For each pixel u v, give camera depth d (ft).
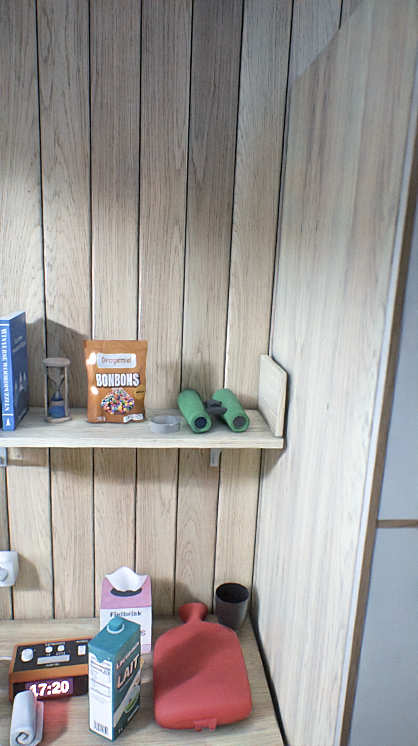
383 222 2.048
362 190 2.262
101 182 3.530
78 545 4.143
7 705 3.437
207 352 3.876
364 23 2.273
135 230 3.624
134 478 4.056
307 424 2.997
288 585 3.342
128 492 4.076
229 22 3.379
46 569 4.164
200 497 4.147
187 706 3.281
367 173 2.212
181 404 3.660
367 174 2.211
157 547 4.214
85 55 3.346
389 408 2.057
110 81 3.392
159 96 3.442
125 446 3.296
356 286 2.310
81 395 3.862
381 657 2.342
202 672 3.501
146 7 3.315
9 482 3.965
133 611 3.827
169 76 3.420
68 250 3.614
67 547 4.138
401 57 1.922
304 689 2.964
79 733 3.261
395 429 2.085
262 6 3.377
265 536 4.028
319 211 2.848
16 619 4.243
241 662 3.632
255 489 4.177
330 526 2.587
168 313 3.782
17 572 4.115
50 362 3.407
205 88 3.457
